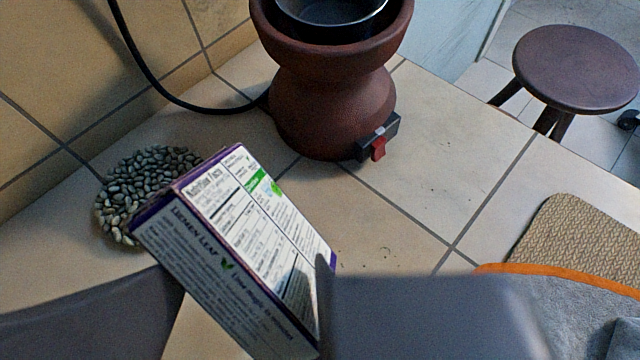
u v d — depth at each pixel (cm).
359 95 27.4
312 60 21.0
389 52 22.3
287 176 30.6
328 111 27.3
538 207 28.8
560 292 24.9
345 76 22.4
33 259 27.5
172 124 33.5
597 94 81.2
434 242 27.6
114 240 28.1
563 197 28.7
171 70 32.5
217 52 35.4
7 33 21.8
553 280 25.3
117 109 30.6
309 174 30.6
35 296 26.1
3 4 20.9
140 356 11.2
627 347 21.9
